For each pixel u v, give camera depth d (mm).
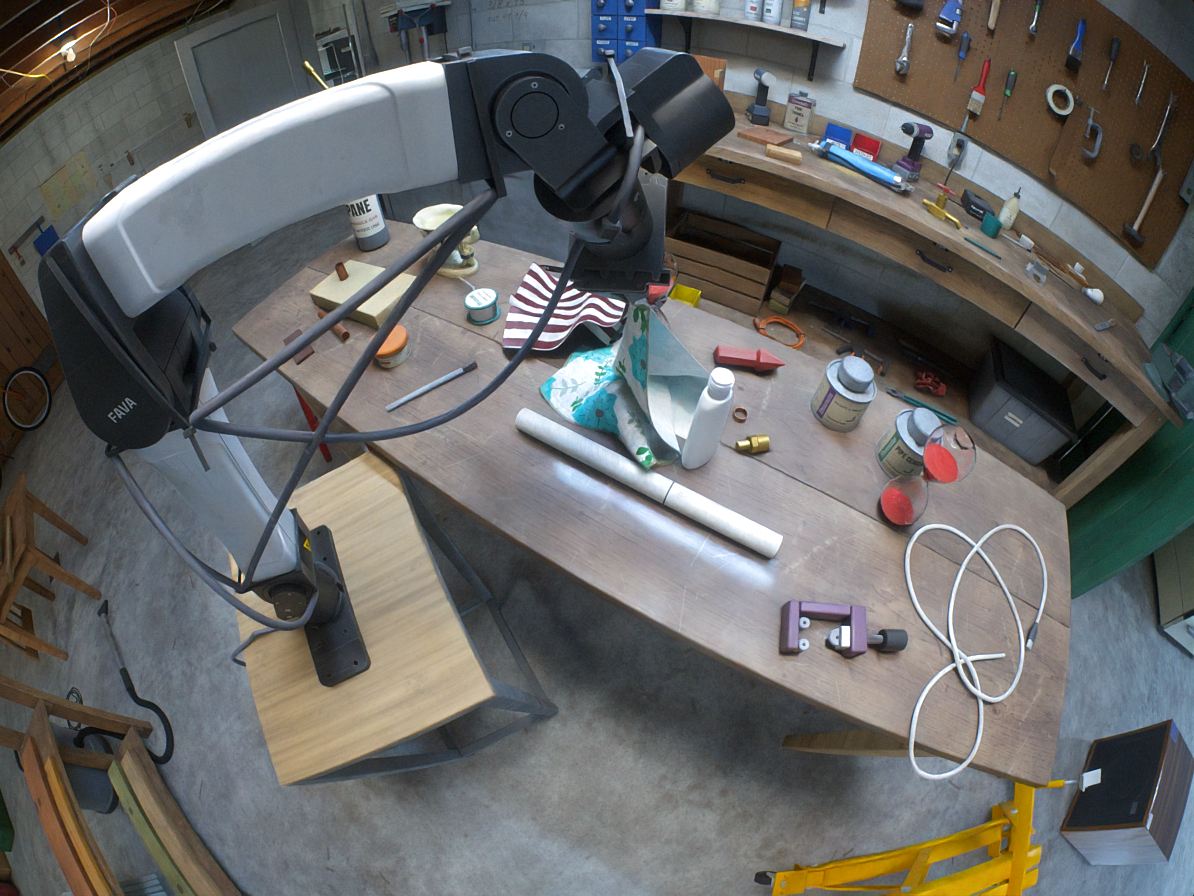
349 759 344
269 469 1517
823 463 504
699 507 447
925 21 725
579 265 321
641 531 459
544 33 1510
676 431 531
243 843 699
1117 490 961
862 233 1073
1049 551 406
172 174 99
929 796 807
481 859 811
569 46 1527
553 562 441
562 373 562
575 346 620
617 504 478
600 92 186
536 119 154
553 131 162
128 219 94
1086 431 1276
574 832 870
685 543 450
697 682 1110
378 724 370
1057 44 433
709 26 1199
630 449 479
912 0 664
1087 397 1198
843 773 910
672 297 1715
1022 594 379
